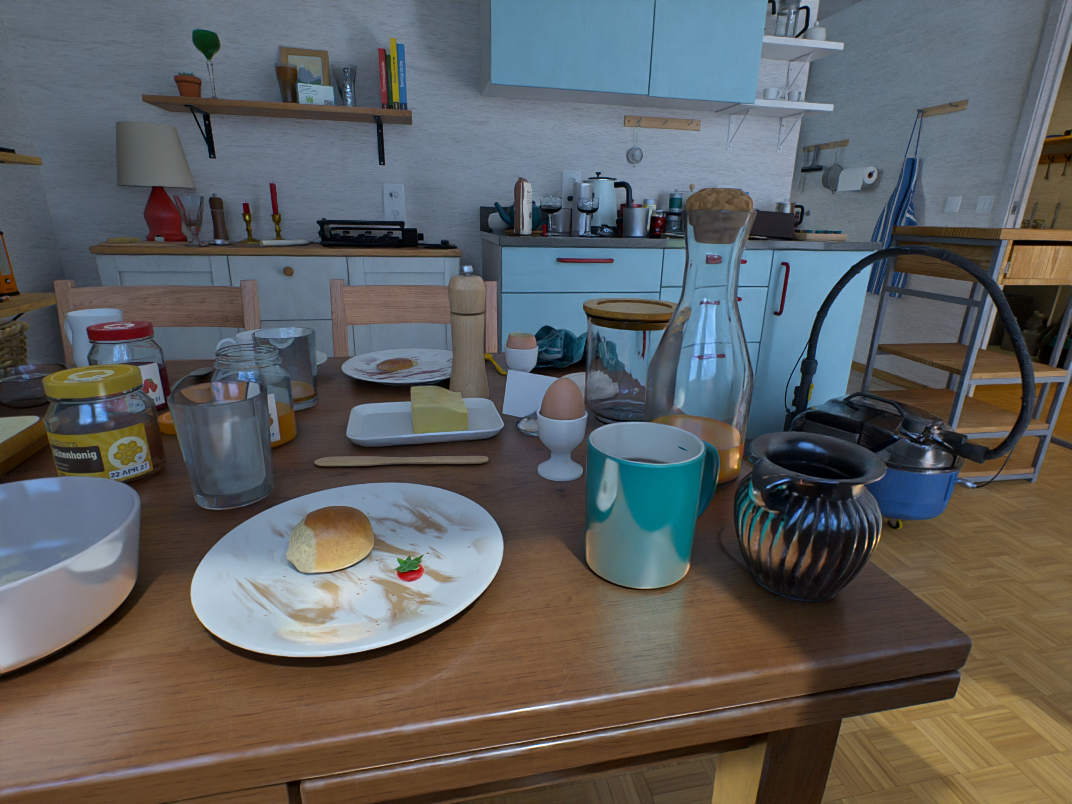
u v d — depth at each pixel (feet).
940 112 10.737
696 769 3.545
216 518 1.538
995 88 9.752
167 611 1.182
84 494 1.291
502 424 2.125
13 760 0.859
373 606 1.175
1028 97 9.197
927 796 3.414
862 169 12.248
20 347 2.660
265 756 0.887
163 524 1.503
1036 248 6.456
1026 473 7.558
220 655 1.070
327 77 7.164
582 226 7.077
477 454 1.986
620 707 1.012
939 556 5.880
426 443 2.054
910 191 11.235
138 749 0.881
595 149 8.227
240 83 7.096
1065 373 7.117
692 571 1.359
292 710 0.957
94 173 7.079
